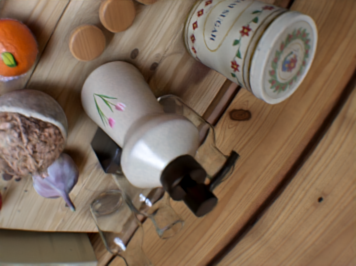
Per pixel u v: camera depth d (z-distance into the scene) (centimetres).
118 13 22.5
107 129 22.8
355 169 22.8
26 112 19.0
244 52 22.2
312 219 24.4
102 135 29.3
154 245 39.3
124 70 25.1
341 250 20.9
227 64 24.8
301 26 21.0
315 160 26.5
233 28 23.5
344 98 26.5
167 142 17.6
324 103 27.7
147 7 26.5
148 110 20.9
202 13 27.2
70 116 28.2
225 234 31.5
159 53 29.9
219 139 37.5
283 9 21.7
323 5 30.9
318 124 28.0
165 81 32.3
